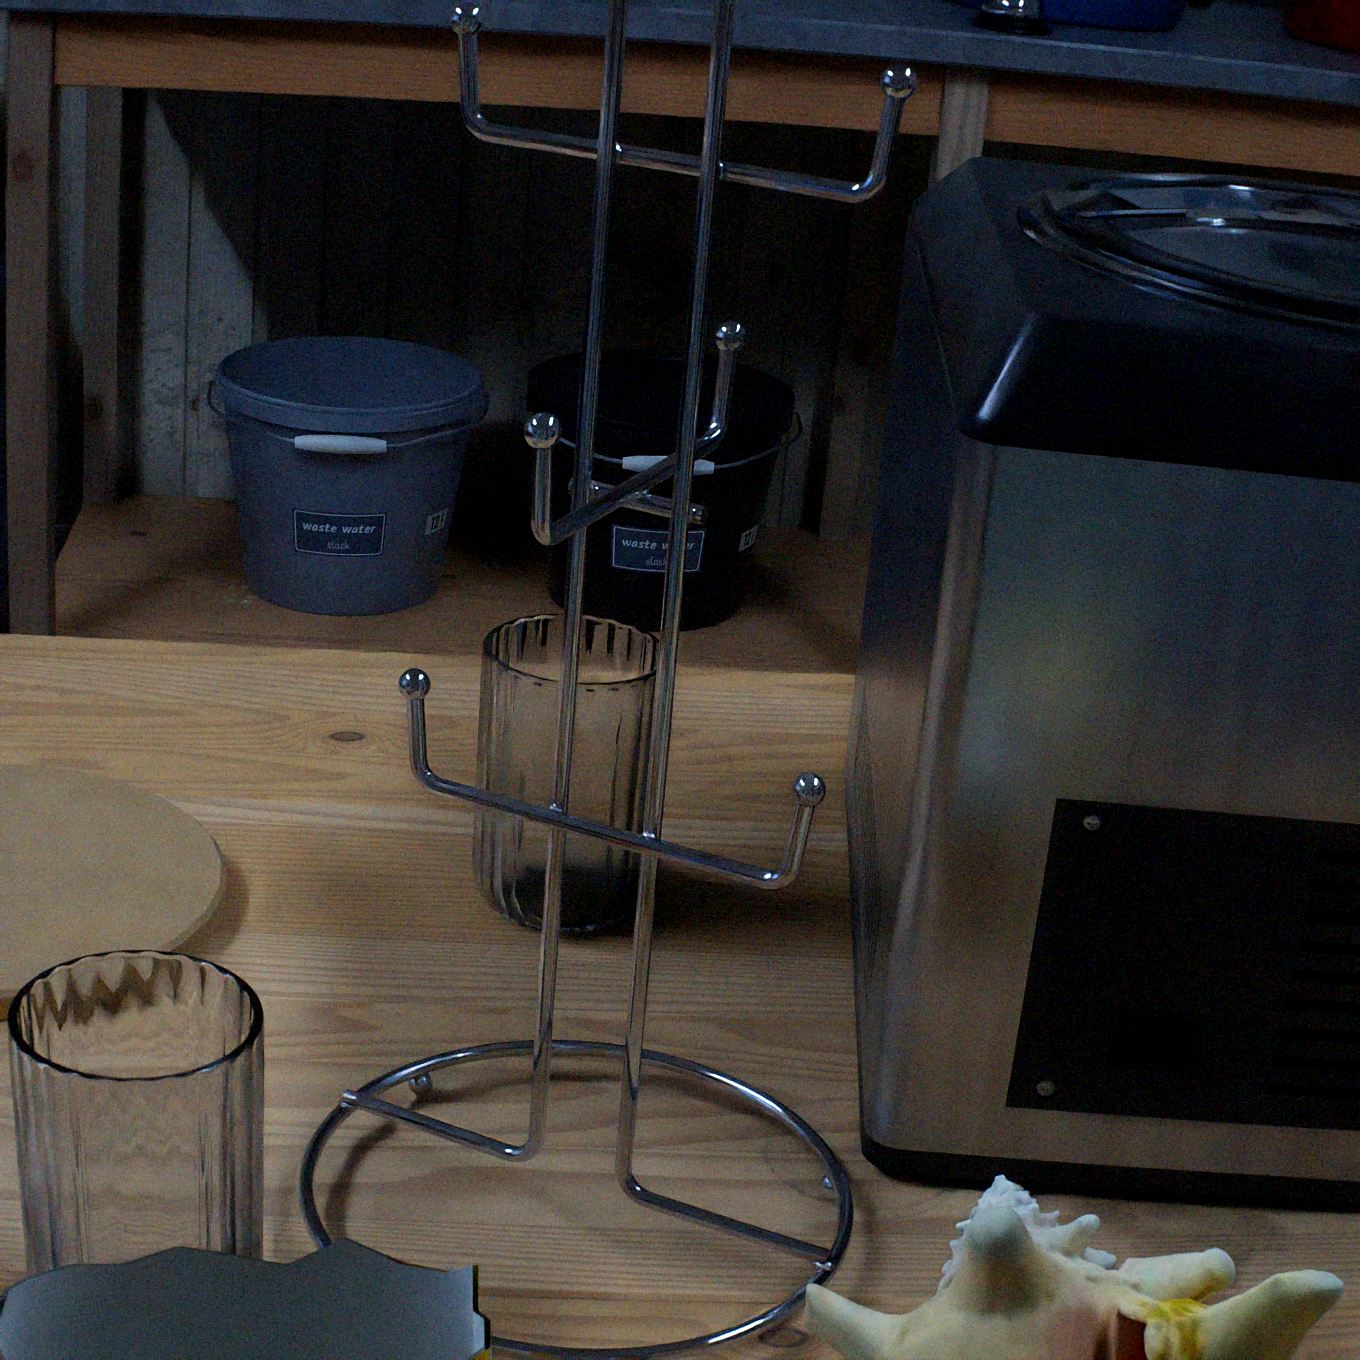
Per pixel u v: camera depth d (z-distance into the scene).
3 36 2.914
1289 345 0.657
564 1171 0.736
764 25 2.380
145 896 0.848
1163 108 2.472
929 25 2.424
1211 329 0.661
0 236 2.969
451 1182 0.725
